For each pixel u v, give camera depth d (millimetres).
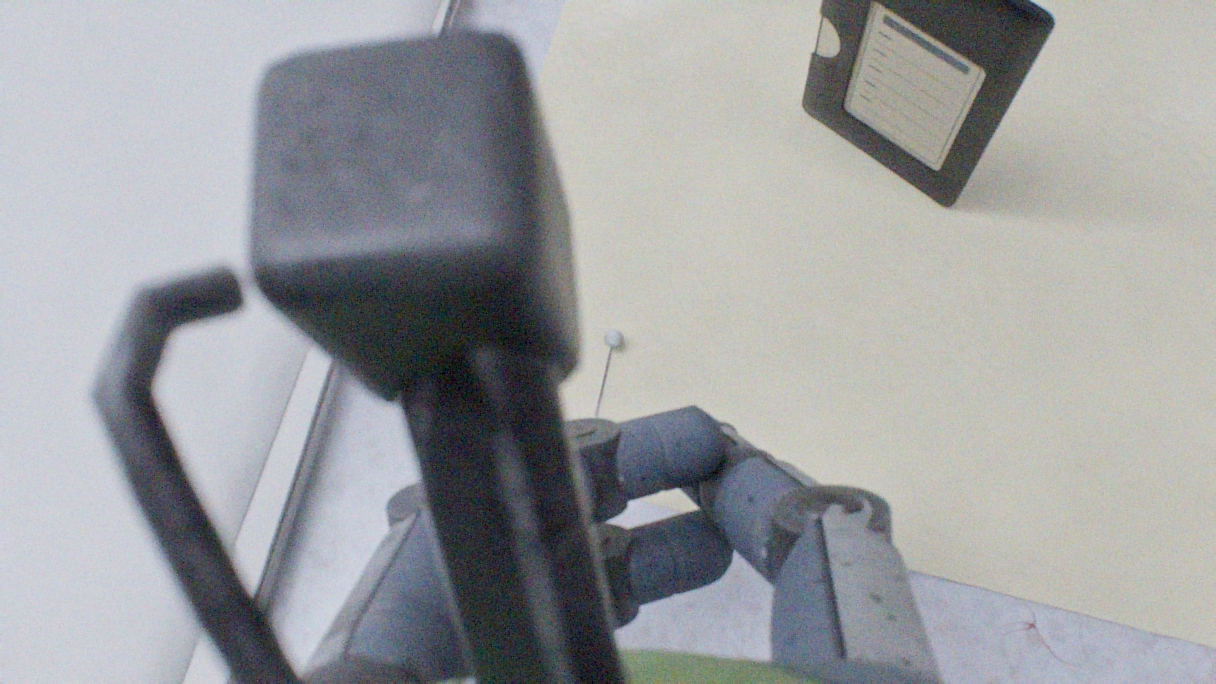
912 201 264
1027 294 252
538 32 298
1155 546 227
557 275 59
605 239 269
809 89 266
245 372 249
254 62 286
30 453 246
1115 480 233
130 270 263
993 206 262
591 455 169
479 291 53
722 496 175
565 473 67
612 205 272
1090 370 243
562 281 61
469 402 63
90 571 233
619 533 183
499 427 63
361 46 57
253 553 232
